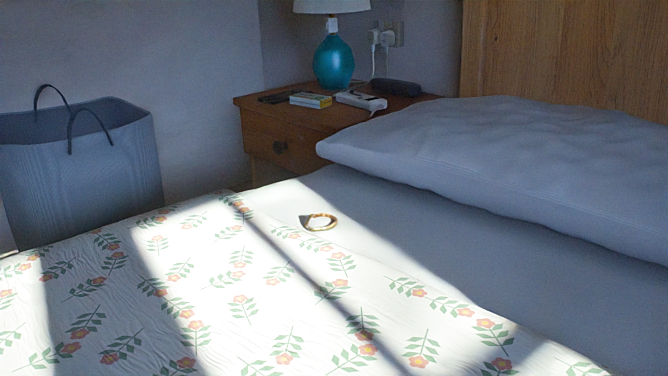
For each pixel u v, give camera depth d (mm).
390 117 1085
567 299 643
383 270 670
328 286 641
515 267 725
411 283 641
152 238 781
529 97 1299
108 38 1737
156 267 702
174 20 1865
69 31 1656
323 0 1478
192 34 1921
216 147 2104
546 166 787
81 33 1680
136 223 820
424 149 907
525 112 972
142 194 1472
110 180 1404
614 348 561
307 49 1919
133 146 1421
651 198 697
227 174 2168
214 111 2058
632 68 1111
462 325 565
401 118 1037
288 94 1557
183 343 553
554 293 657
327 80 1612
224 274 678
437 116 993
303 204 923
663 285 666
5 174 1319
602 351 558
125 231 797
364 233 814
